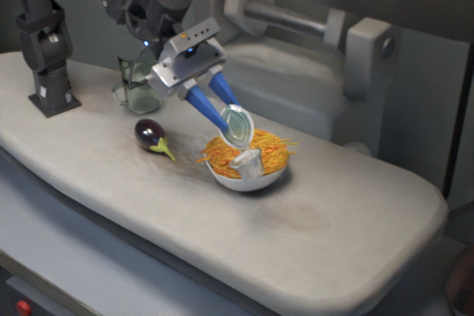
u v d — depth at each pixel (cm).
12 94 174.1
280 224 132.5
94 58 270.4
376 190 136.5
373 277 121.2
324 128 166.1
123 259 158.1
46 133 160.9
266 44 189.3
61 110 165.9
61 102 165.4
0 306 263.0
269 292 122.7
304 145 148.5
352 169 141.6
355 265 123.4
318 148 147.3
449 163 177.2
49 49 158.0
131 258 158.1
